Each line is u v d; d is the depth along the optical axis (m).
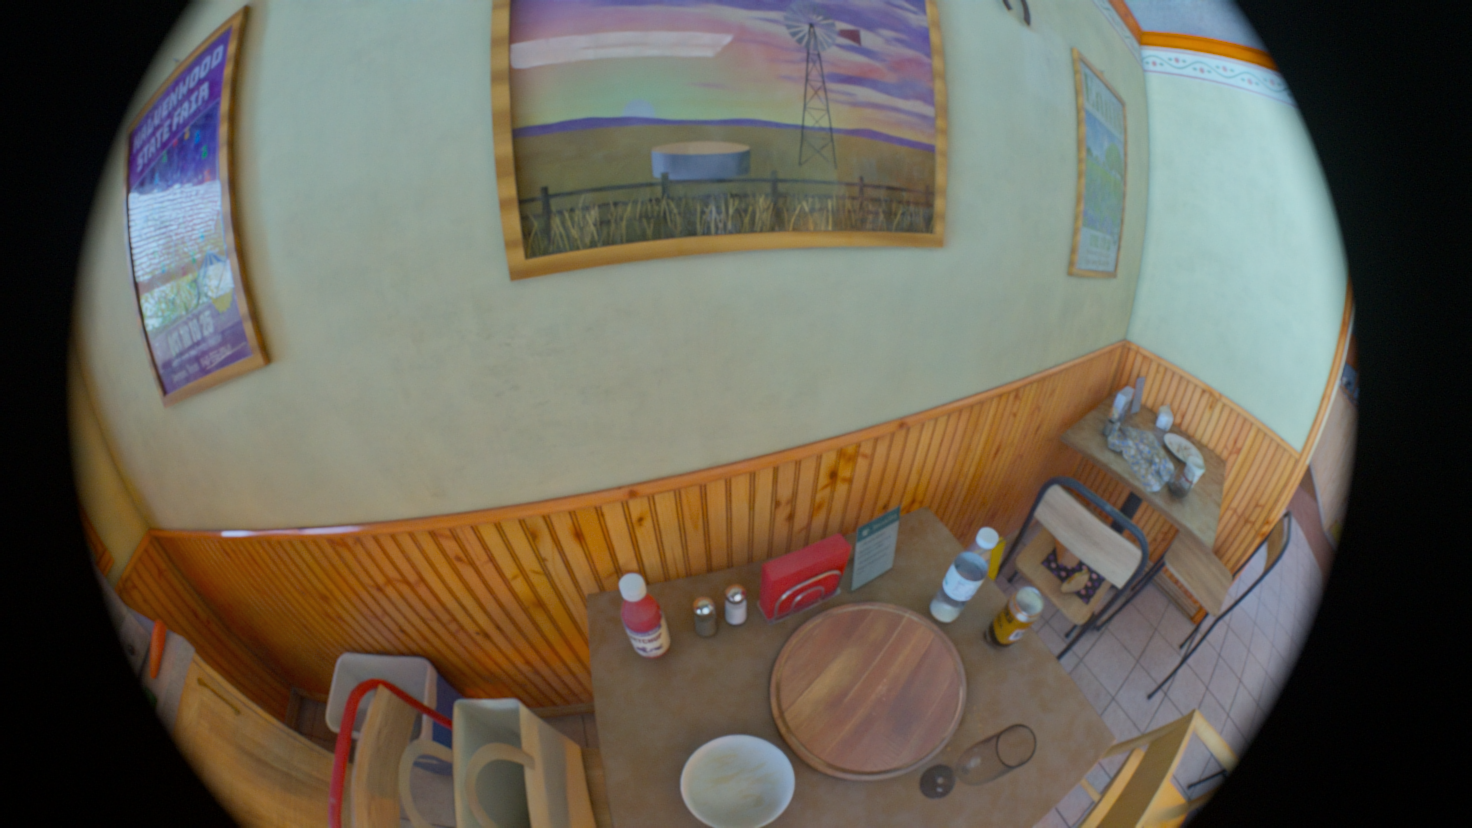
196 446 0.285
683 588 0.671
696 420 0.599
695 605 0.553
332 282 0.343
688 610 0.627
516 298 0.445
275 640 0.503
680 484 0.624
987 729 0.339
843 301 0.587
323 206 0.298
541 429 0.528
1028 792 0.213
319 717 0.589
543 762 0.372
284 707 0.489
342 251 0.334
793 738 0.397
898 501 0.879
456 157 0.347
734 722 0.437
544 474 0.560
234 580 0.396
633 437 0.579
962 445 0.879
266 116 0.194
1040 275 0.727
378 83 0.262
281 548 0.436
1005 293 0.705
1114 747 0.282
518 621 0.689
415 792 0.524
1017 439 0.999
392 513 0.501
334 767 0.172
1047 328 0.823
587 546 0.648
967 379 0.772
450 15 0.256
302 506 0.431
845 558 0.595
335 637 0.567
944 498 0.964
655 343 0.527
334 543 0.480
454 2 0.248
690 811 0.309
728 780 0.350
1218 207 0.489
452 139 0.336
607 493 0.596
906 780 0.309
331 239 0.321
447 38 0.271
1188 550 0.612
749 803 0.316
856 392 0.675
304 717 0.546
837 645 0.527
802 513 0.774
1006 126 0.529
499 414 0.499
